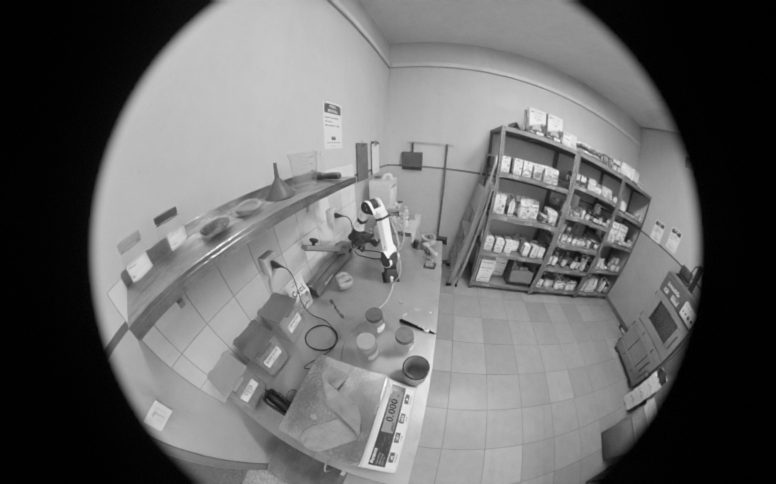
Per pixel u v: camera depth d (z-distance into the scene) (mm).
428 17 708
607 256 1711
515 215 1720
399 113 1736
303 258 883
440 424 898
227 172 385
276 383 446
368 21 719
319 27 413
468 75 1301
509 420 814
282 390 430
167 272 163
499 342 1479
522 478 341
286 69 423
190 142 221
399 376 531
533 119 1089
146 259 116
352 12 516
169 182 196
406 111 1708
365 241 1065
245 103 344
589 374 859
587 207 1572
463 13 564
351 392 394
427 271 1043
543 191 1732
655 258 662
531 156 1580
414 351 618
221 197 387
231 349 434
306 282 928
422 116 1703
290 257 782
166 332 190
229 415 318
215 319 384
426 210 2296
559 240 1647
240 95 309
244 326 512
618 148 933
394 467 247
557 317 1611
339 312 757
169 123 128
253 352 395
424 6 557
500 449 626
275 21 209
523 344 1408
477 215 1692
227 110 293
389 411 382
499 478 415
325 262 1005
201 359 293
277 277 704
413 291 902
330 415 328
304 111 636
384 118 1681
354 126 1132
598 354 991
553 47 521
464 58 1186
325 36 489
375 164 1658
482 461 580
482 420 872
